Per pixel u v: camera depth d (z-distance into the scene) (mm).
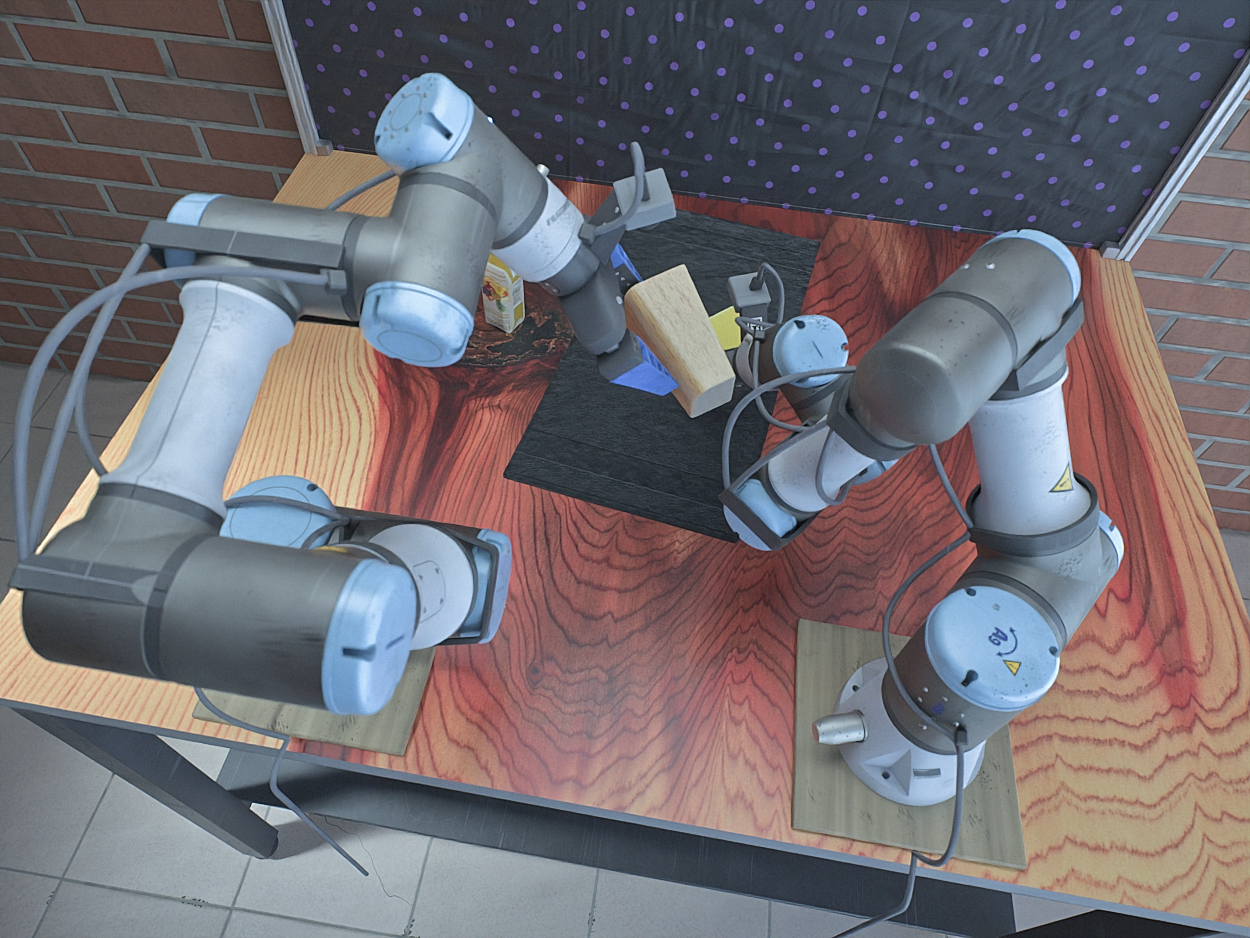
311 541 515
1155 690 784
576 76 1104
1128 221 1140
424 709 748
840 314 1082
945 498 910
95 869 1388
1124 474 939
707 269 1120
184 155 1466
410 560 516
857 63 1030
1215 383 1541
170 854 1406
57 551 383
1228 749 753
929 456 945
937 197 1159
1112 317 1098
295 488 630
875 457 558
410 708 739
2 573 1711
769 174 1173
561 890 1394
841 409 548
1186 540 888
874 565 856
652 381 636
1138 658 803
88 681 752
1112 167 1083
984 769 725
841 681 769
